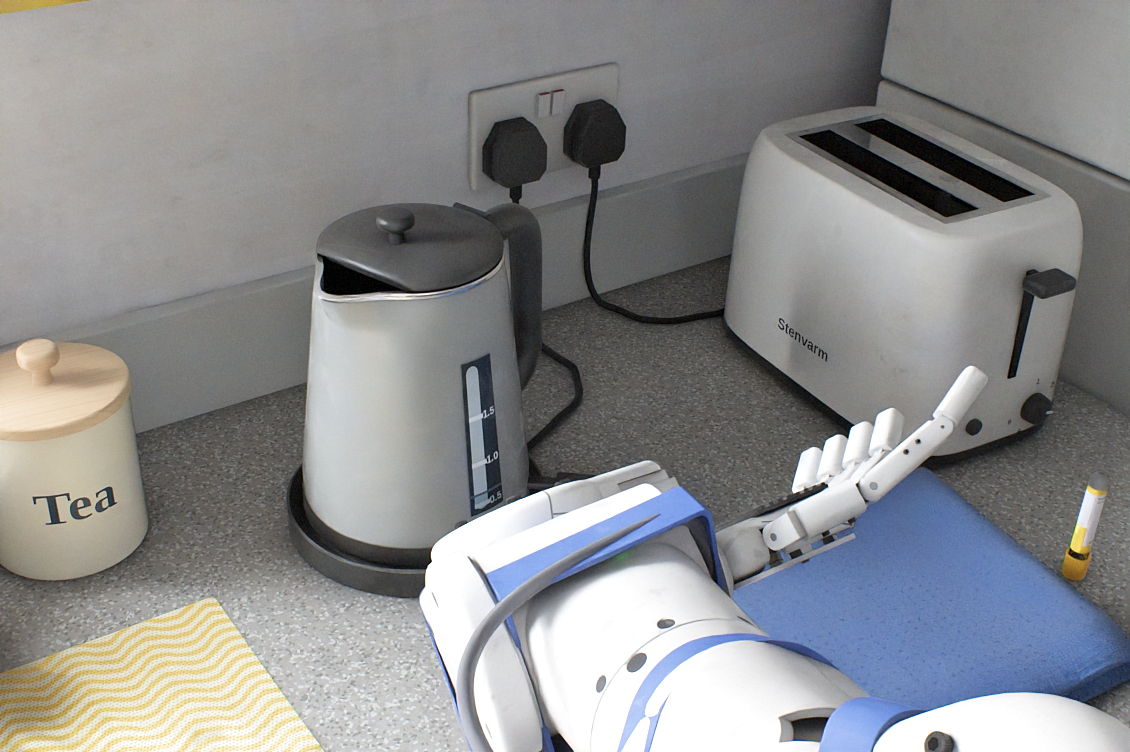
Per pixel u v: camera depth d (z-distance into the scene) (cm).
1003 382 105.3
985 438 107.5
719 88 129.4
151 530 99.2
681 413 113.4
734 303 120.4
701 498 103.8
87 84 96.7
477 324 88.0
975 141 123.8
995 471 107.6
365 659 88.8
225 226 107.6
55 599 92.9
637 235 129.4
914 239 100.0
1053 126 116.5
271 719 84.1
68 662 87.8
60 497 90.8
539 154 116.6
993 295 100.4
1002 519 102.5
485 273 87.7
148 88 99.2
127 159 100.8
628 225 128.2
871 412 107.5
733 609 48.3
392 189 114.5
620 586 50.1
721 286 131.8
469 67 113.3
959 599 91.8
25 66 93.8
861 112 118.2
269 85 104.3
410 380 87.7
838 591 92.3
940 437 67.4
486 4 111.5
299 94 106.0
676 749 40.8
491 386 90.5
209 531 99.3
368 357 87.3
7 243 98.7
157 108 100.3
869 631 89.1
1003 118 120.6
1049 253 101.6
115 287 104.8
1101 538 100.9
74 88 96.3
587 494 62.4
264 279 111.0
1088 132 113.9
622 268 130.3
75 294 103.3
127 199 102.2
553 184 123.6
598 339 123.1
